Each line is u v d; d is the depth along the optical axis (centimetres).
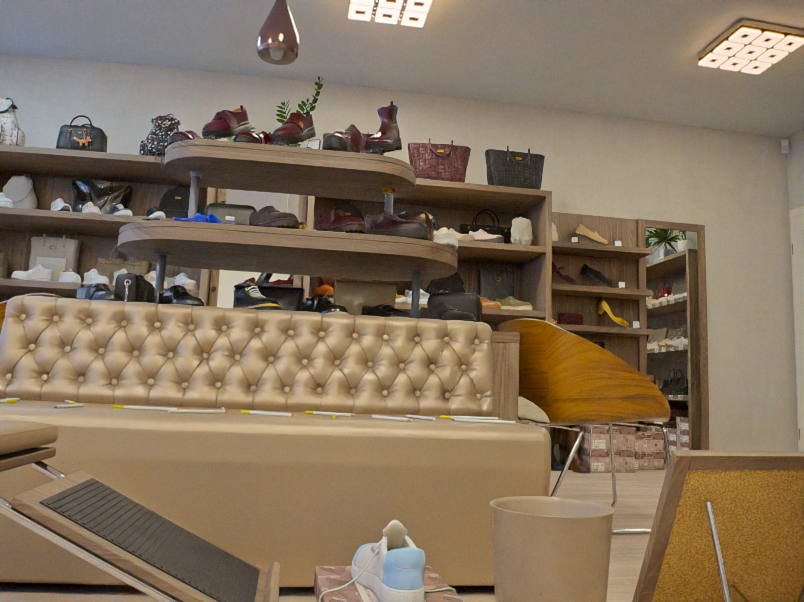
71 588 142.6
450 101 499.1
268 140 250.2
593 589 109.1
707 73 443.8
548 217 445.4
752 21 375.9
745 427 504.8
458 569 151.1
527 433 155.7
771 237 530.2
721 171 530.3
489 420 168.2
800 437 505.4
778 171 539.6
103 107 456.3
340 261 244.0
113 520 104.3
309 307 226.4
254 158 233.0
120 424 140.9
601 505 122.6
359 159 239.2
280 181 255.5
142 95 461.9
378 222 241.6
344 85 487.1
